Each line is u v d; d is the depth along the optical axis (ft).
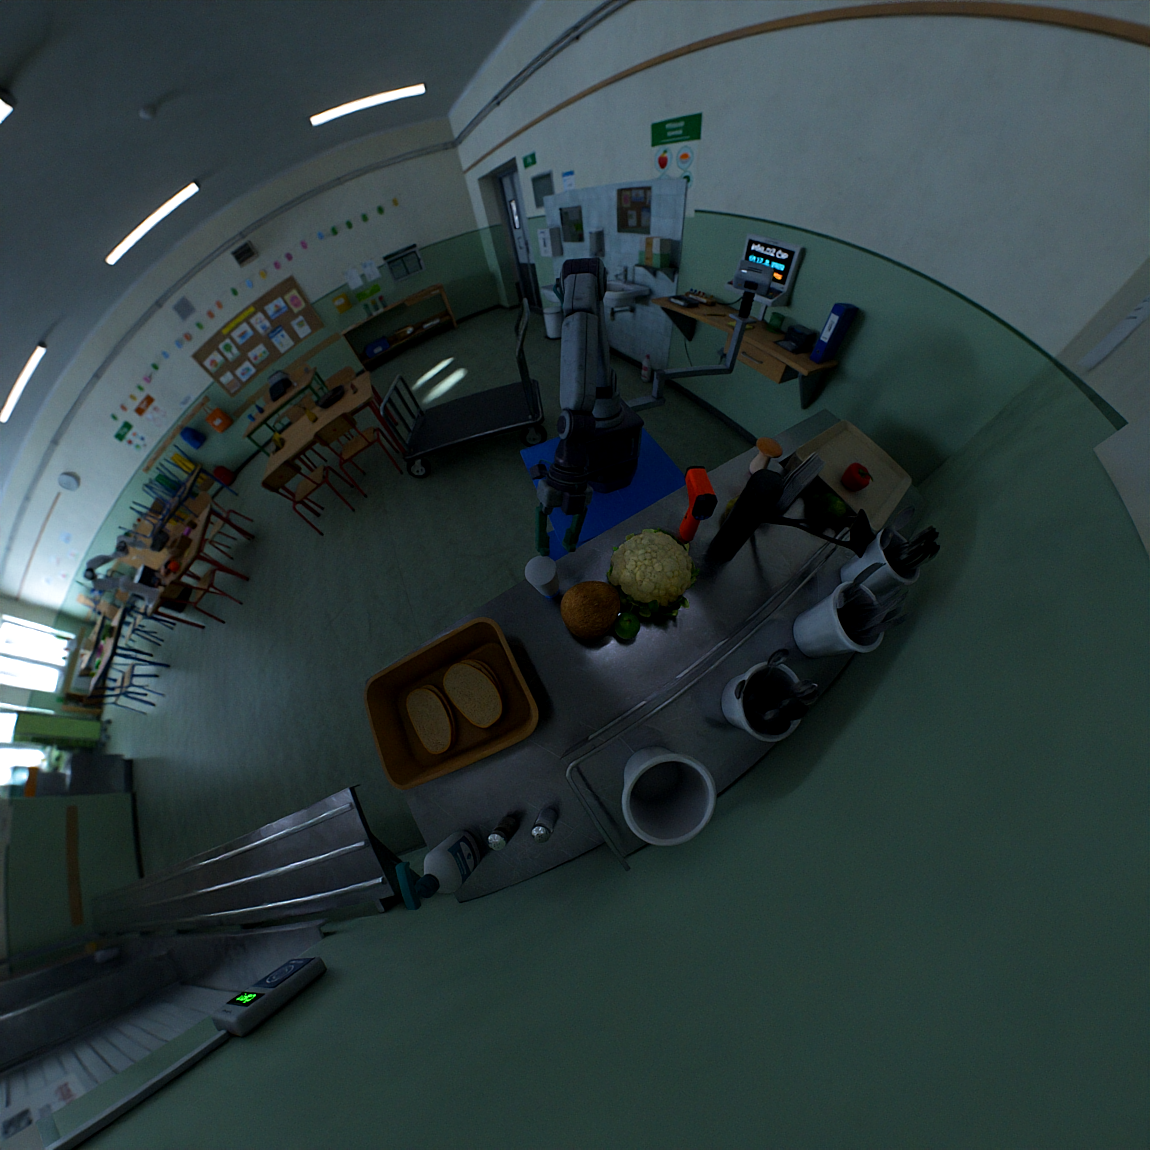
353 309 8.840
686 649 1.759
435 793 1.548
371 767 4.053
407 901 0.792
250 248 3.963
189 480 6.655
